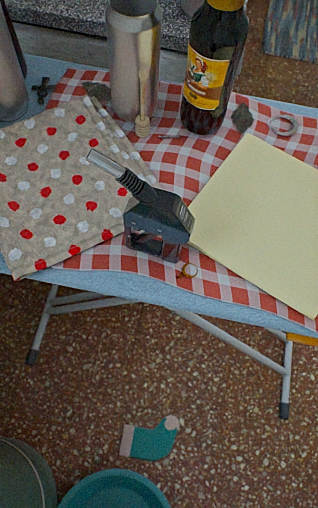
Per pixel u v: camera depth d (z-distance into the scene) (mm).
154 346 1332
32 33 679
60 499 1146
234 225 541
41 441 1203
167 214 416
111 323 1356
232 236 535
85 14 641
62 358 1302
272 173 579
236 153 588
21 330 1332
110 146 574
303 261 525
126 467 1186
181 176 577
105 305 1117
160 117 619
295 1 2062
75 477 1169
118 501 1146
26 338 1322
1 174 540
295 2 2059
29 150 563
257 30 1977
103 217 528
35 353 1281
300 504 1170
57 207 529
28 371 1281
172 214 413
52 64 653
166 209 410
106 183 549
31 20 657
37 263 498
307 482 1194
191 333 1356
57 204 531
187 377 1298
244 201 557
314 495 1181
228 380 1300
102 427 1226
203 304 503
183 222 428
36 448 1195
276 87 1830
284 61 1899
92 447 1203
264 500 1170
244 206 554
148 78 537
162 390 1278
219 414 1258
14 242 497
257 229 541
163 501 1057
